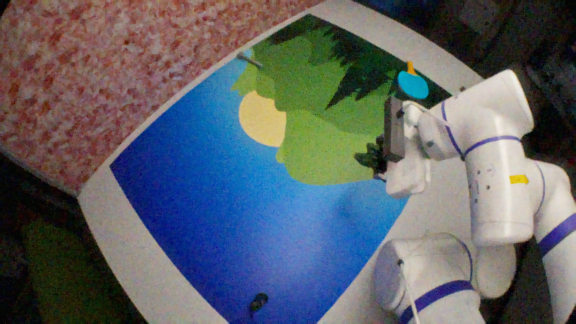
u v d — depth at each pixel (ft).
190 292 1.910
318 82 2.987
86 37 1.439
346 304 1.868
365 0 9.426
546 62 3.998
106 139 2.383
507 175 0.652
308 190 2.357
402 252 1.240
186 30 2.403
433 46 3.516
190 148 2.579
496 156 0.706
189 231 2.172
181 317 1.790
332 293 1.918
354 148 2.558
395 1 9.658
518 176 0.623
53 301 1.392
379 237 2.133
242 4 2.760
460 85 3.083
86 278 2.392
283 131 2.657
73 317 1.573
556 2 1.788
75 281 2.080
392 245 1.362
